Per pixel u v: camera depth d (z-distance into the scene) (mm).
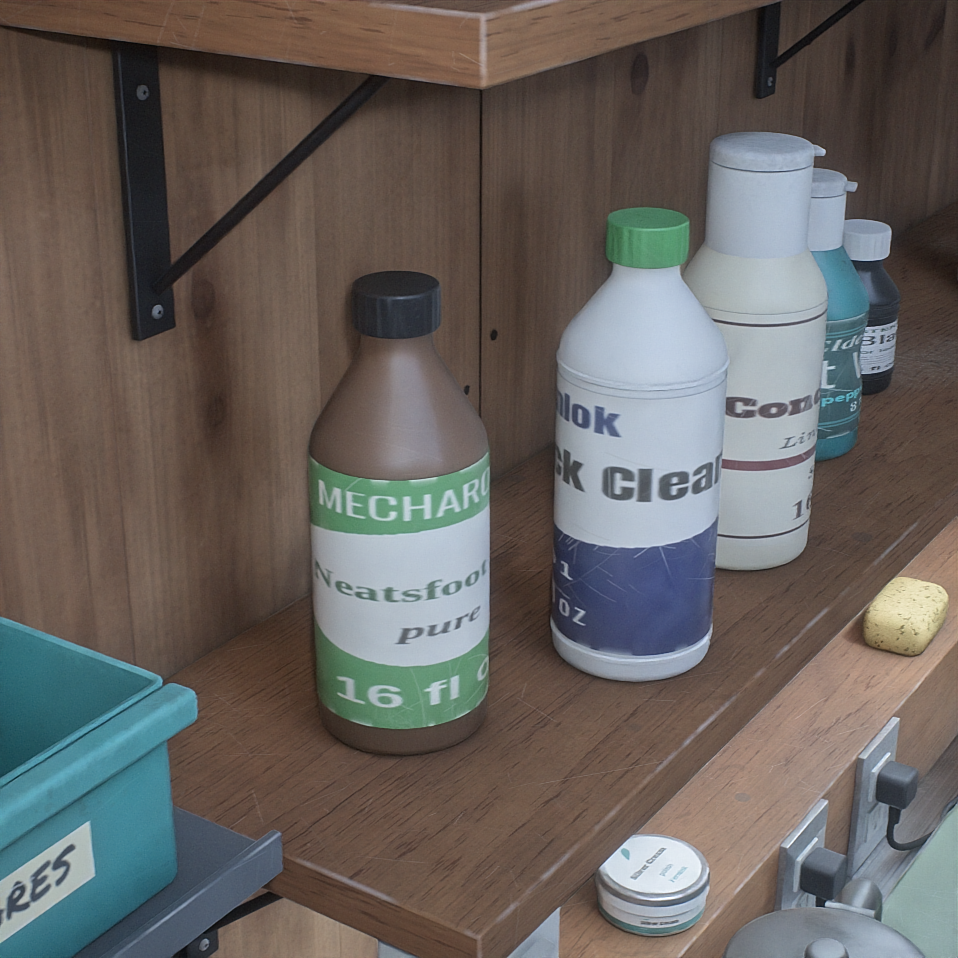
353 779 724
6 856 508
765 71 1166
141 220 713
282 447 837
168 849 573
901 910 1236
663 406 738
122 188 705
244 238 780
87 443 727
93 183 696
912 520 952
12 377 684
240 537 825
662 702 780
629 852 1205
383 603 707
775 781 1343
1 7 611
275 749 744
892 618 1513
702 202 1148
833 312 985
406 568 700
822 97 1273
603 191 1037
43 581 723
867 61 1328
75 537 733
